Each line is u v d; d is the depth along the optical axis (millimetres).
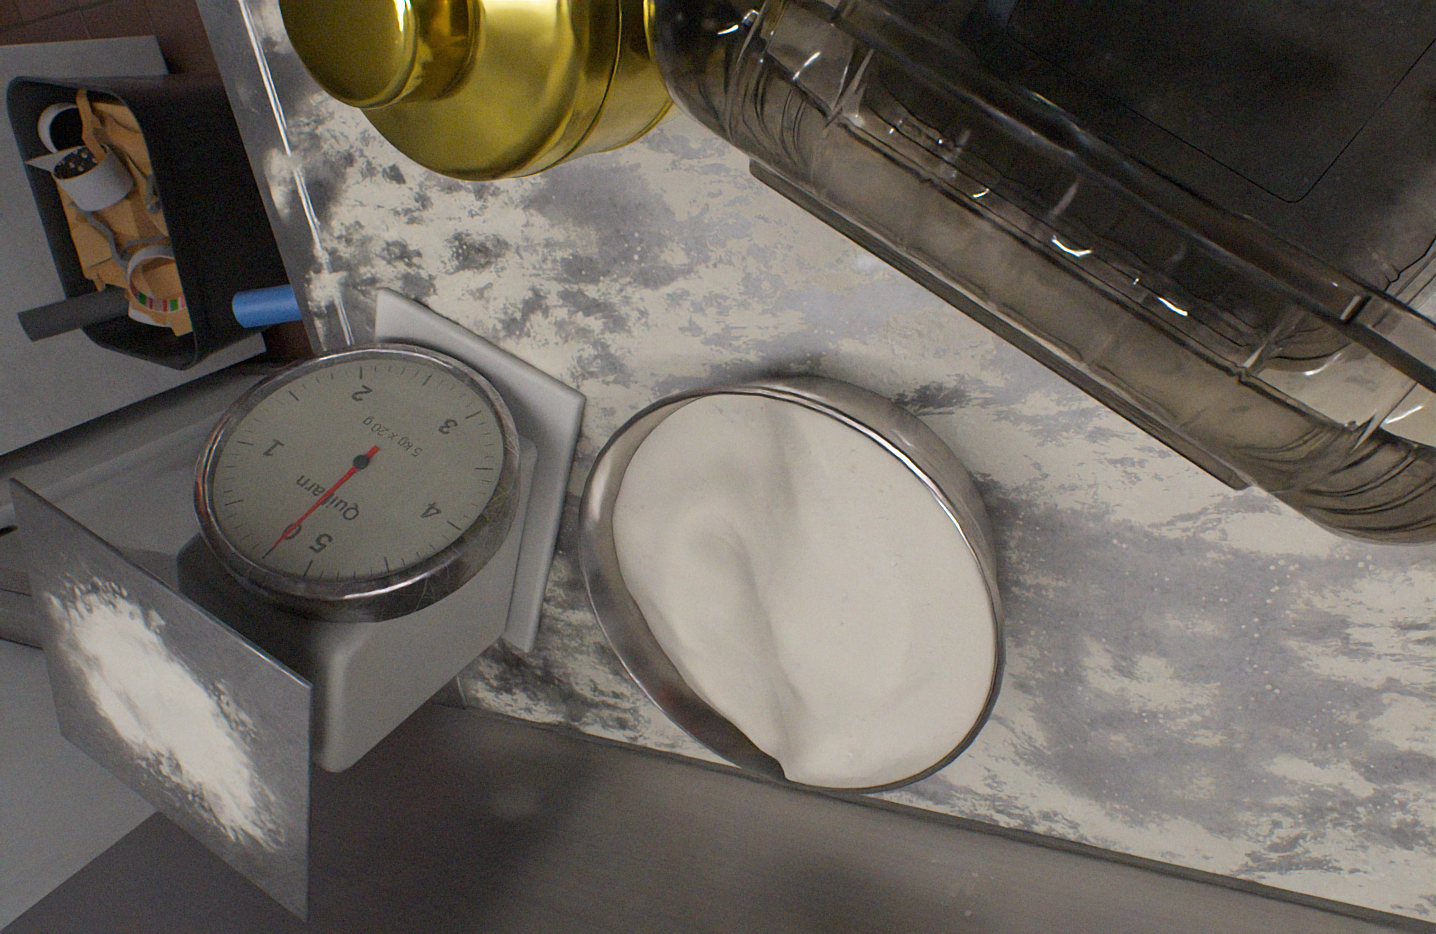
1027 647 488
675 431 470
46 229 1411
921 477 392
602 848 580
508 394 560
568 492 586
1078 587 462
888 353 454
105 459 1571
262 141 577
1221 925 472
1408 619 400
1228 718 456
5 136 1541
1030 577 471
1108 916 486
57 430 1634
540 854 583
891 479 394
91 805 744
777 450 442
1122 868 511
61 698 517
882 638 405
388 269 575
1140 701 472
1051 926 485
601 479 480
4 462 1644
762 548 437
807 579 413
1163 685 463
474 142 274
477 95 264
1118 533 441
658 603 511
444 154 282
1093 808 512
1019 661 494
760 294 471
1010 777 528
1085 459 433
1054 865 519
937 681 415
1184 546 430
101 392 1693
